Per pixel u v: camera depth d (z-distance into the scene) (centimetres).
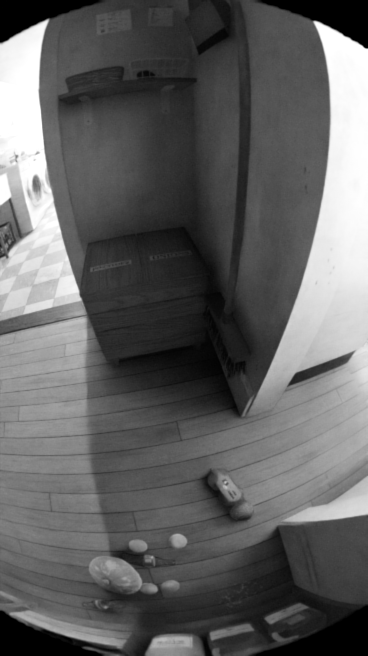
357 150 22.8
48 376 104.2
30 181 200.1
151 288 81.5
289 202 39.4
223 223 75.9
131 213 97.8
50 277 160.4
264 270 57.2
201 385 101.0
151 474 75.8
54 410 92.4
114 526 60.6
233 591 39.1
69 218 89.6
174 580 44.8
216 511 65.1
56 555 46.9
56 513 60.9
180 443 84.2
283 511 61.6
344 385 94.8
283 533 52.6
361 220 42.7
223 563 49.5
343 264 41.7
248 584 40.7
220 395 97.4
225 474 68.7
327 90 15.2
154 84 46.8
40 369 106.9
